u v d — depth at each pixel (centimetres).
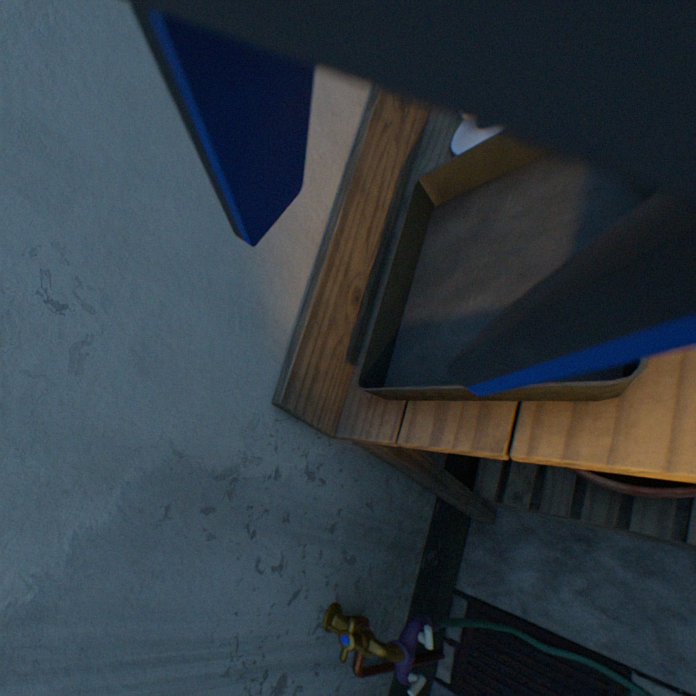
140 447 31.2
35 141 24.0
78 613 29.2
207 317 34.3
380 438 40.3
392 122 46.8
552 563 77.0
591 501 65.4
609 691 65.0
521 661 76.0
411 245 43.5
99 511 29.5
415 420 37.6
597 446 25.5
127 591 31.9
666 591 63.7
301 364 40.2
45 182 24.6
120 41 26.7
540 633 74.8
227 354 36.3
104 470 29.4
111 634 31.3
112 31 26.3
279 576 45.5
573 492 67.8
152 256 30.1
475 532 90.6
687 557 63.2
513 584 81.0
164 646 35.1
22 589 26.3
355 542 56.9
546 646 71.1
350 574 56.9
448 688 84.4
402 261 42.8
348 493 54.0
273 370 40.9
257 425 40.1
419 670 80.4
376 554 61.9
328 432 44.9
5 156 23.0
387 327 42.0
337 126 43.6
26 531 26.1
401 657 47.2
